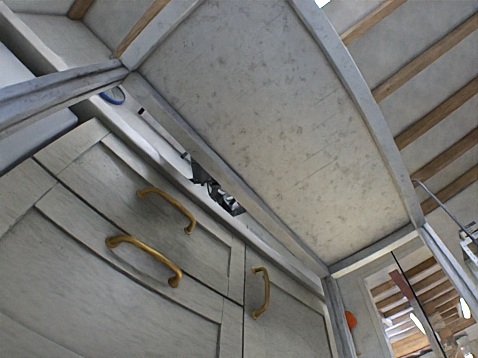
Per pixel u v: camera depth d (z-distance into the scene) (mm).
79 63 1404
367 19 1599
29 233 248
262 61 468
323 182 618
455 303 4076
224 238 589
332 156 578
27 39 376
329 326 730
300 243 708
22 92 210
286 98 507
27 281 215
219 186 721
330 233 716
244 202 606
